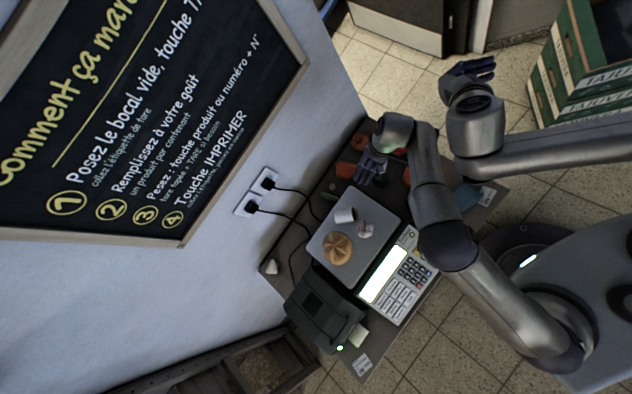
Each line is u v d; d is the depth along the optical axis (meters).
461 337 1.643
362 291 0.993
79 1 0.473
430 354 1.679
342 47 2.300
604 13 1.316
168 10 0.549
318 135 1.092
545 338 0.643
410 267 0.989
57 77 0.498
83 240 0.657
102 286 0.780
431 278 0.996
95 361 0.917
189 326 1.170
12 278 0.631
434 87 1.970
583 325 0.766
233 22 0.637
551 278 0.898
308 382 1.889
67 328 0.783
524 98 1.771
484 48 1.873
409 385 1.689
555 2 1.615
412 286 0.996
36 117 0.508
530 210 1.648
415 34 1.929
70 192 0.597
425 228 0.583
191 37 0.594
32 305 0.689
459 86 0.577
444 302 1.700
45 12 0.451
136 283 0.852
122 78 0.552
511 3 1.605
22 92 0.484
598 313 0.856
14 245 0.599
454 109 0.502
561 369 0.699
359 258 1.005
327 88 0.984
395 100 2.051
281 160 1.012
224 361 1.413
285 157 1.019
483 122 0.464
